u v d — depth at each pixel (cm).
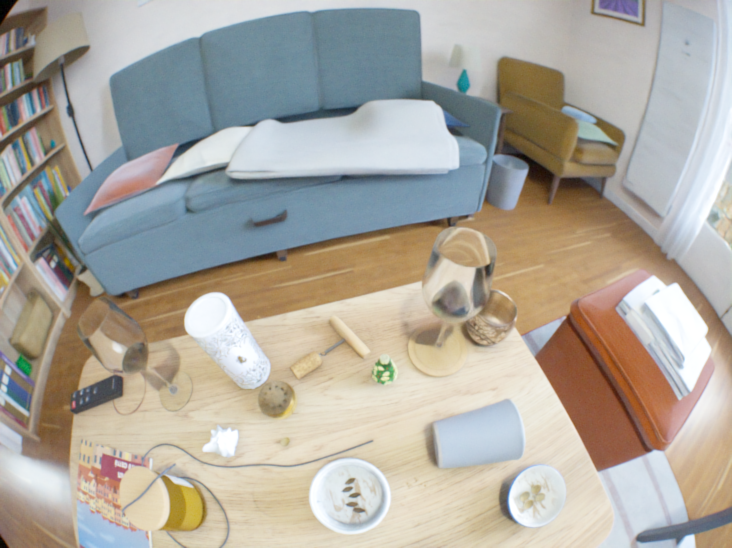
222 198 88.0
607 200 167.8
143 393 34.8
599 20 102.5
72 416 58.0
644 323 41.5
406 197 112.5
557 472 25.5
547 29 134.1
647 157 118.2
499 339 38.9
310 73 122.8
